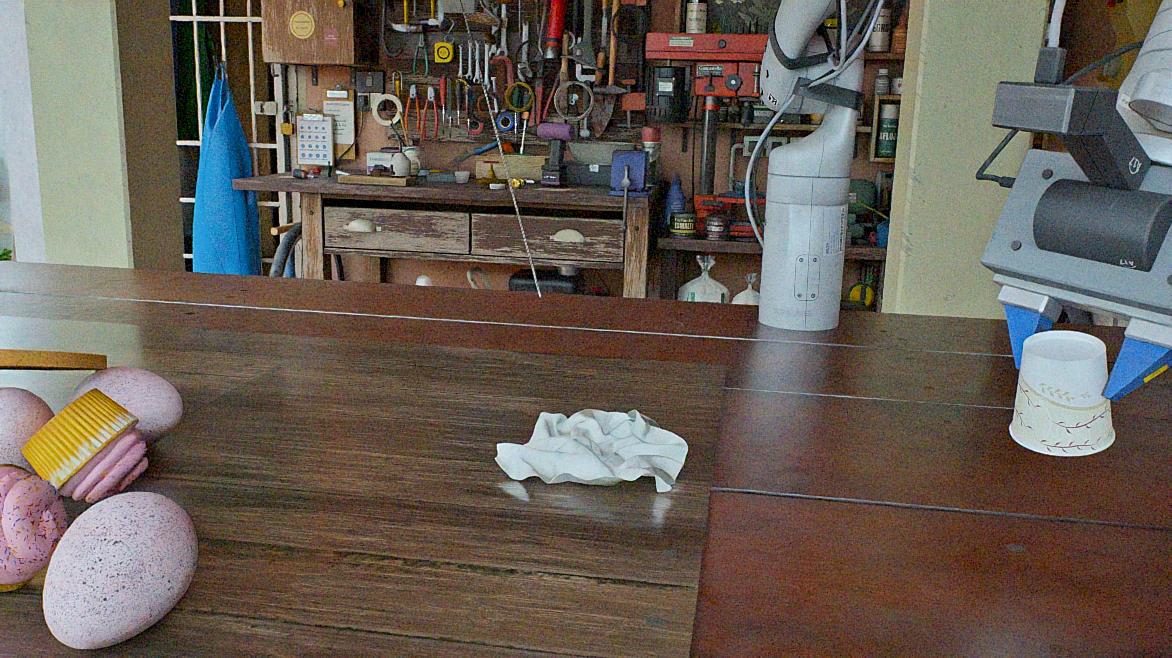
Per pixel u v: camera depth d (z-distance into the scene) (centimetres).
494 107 366.4
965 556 57.4
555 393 86.4
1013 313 61.7
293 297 124.9
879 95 336.7
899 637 48.4
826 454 73.5
